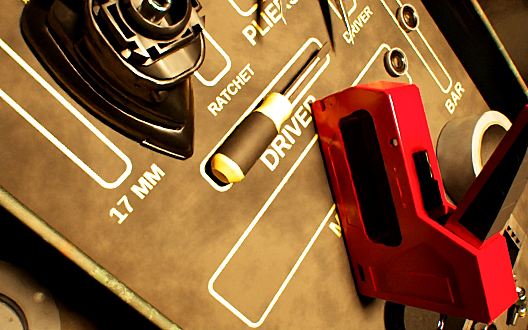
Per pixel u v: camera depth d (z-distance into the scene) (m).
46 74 0.260
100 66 0.240
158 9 0.204
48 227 0.208
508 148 0.240
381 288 0.355
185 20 0.213
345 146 0.352
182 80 0.236
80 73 0.263
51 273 0.973
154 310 0.232
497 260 0.279
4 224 0.930
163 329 0.234
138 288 0.278
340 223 0.380
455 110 0.497
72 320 0.986
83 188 0.266
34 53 0.258
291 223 0.351
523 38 1.378
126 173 0.281
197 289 0.301
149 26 0.202
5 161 0.244
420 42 0.473
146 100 0.252
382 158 0.316
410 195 0.302
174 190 0.299
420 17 0.478
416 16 0.460
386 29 0.443
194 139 0.304
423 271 0.311
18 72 0.252
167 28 0.206
